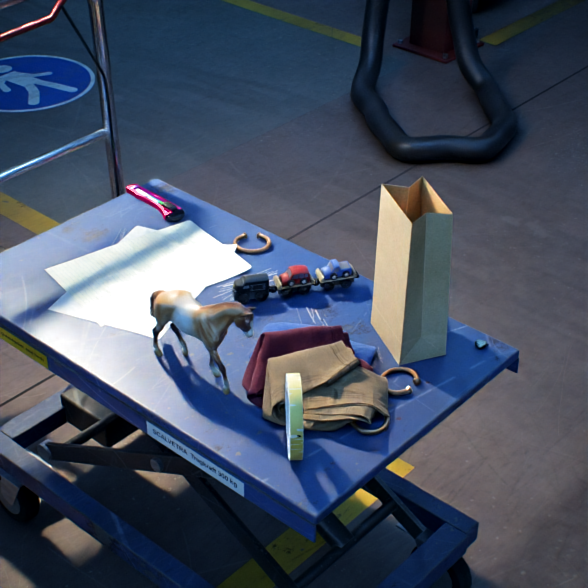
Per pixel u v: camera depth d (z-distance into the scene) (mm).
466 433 2557
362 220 3319
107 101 2195
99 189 3458
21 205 3375
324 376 1715
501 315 2932
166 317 1747
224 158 3629
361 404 1678
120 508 2358
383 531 2310
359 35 4485
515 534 2305
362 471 1607
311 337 1772
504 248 3198
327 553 1931
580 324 2902
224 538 2291
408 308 1751
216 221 2168
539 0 4819
